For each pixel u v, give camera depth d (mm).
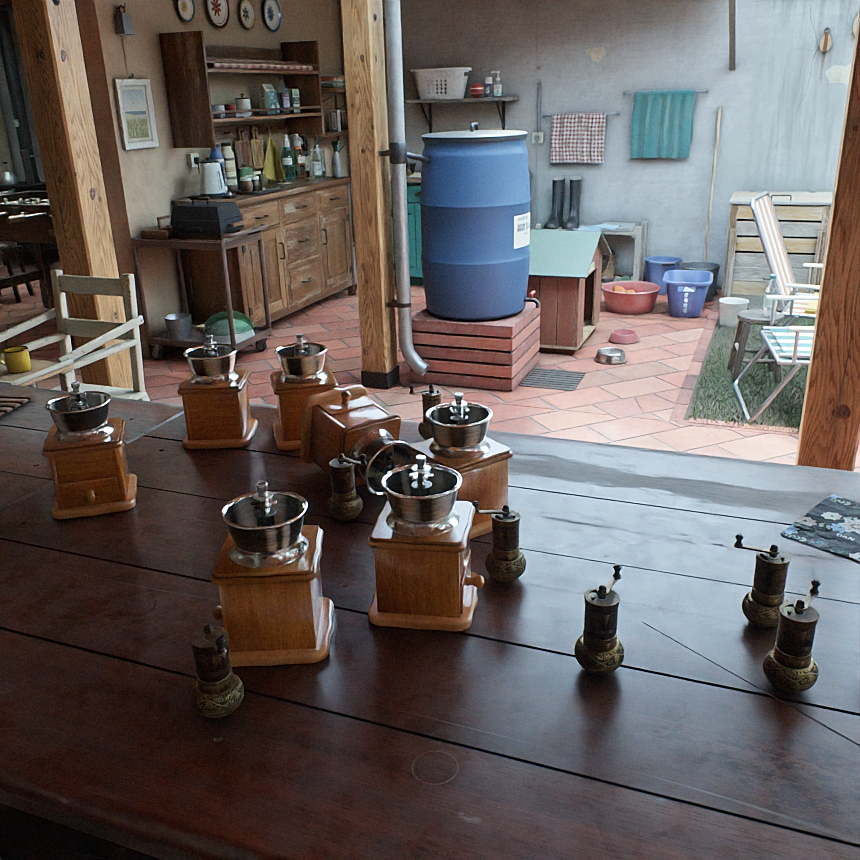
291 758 945
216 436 1797
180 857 968
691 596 1219
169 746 968
